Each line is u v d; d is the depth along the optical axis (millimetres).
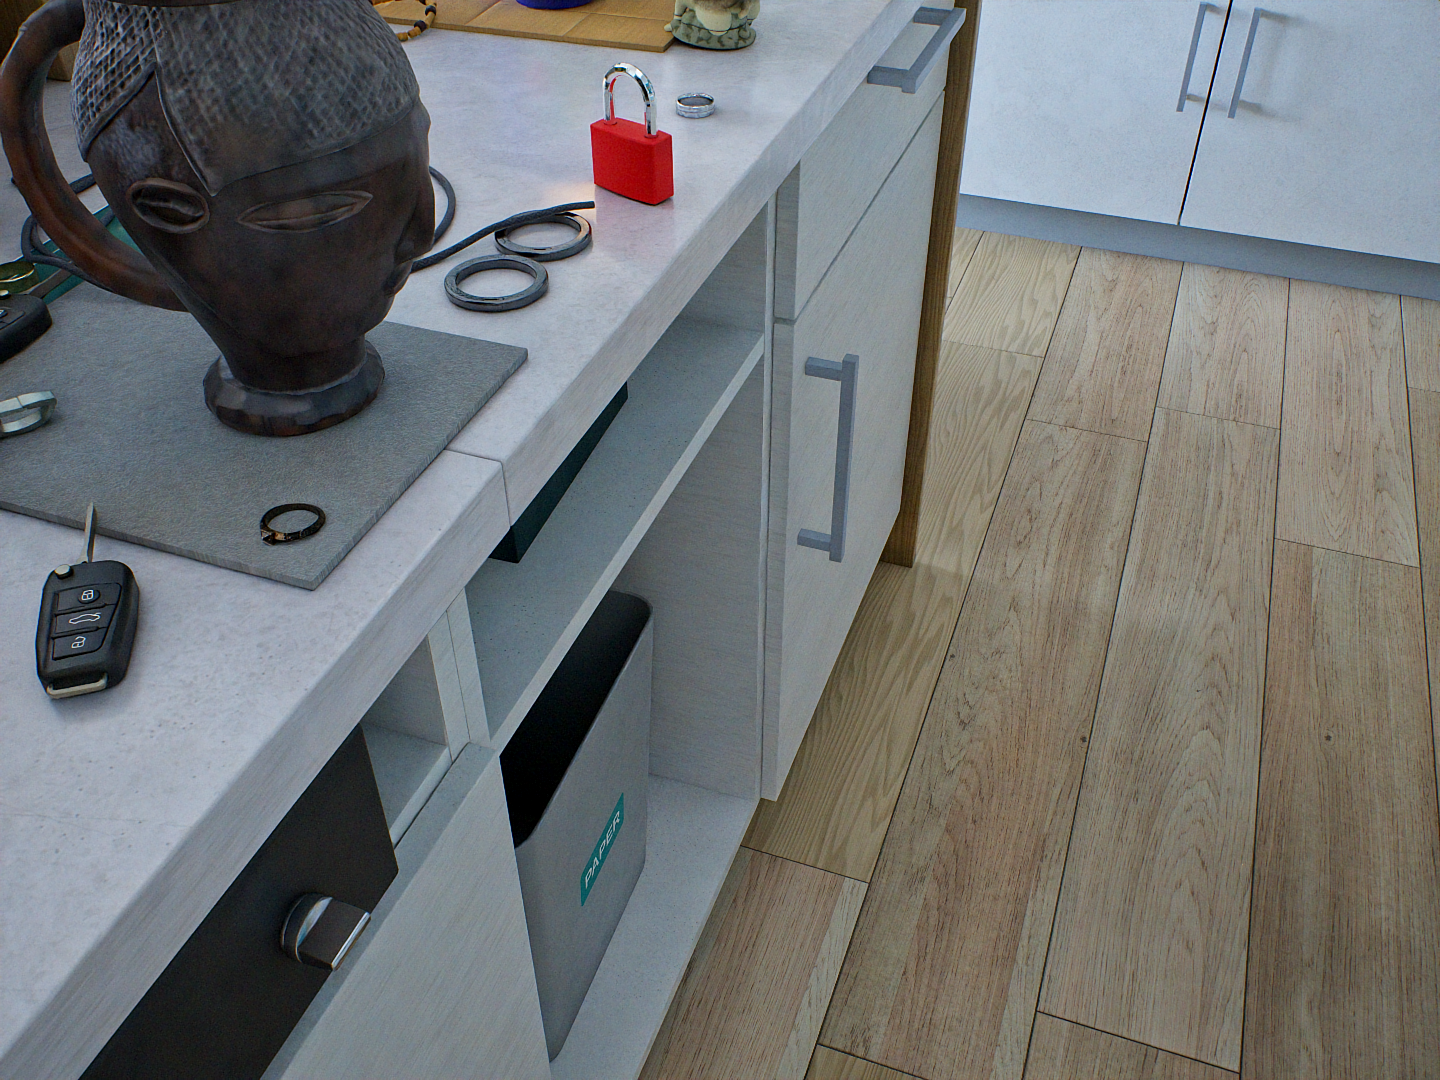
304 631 443
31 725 410
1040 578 1872
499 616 784
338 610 451
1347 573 1879
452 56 881
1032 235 2700
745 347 1024
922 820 1536
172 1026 451
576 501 871
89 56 429
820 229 1063
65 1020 344
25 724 410
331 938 506
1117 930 1420
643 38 895
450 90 832
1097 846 1507
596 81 844
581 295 624
